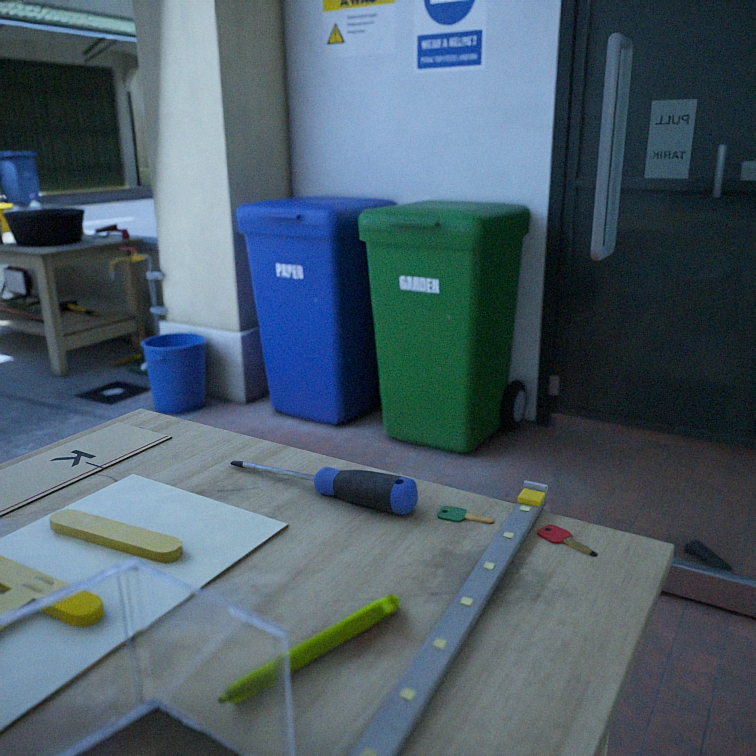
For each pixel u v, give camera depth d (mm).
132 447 789
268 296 2800
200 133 2868
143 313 4025
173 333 3143
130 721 416
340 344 2722
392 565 569
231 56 2776
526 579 549
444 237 2298
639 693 1481
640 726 1398
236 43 2788
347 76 2913
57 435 2822
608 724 418
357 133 2961
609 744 1357
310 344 2774
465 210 2311
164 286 3222
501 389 2727
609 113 1501
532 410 2896
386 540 604
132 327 3880
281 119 3084
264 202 2713
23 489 696
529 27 2497
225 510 650
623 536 607
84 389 3346
